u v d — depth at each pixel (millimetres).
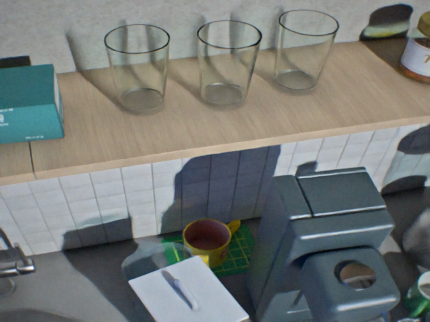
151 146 629
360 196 737
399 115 688
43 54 686
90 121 655
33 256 1115
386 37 816
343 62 764
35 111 585
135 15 670
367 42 805
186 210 1110
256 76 730
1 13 613
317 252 732
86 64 721
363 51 787
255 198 1138
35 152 615
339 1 729
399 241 1181
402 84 735
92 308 1038
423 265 1115
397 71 756
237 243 1160
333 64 759
